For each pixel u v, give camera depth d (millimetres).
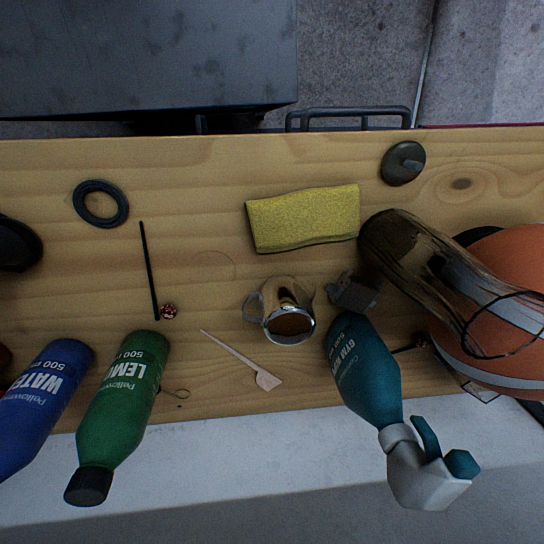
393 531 398
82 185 320
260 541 391
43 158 309
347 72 1056
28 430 311
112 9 362
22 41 368
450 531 397
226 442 513
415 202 377
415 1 978
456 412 557
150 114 888
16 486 456
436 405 572
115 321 419
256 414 561
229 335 454
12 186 320
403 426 306
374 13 982
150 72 396
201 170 331
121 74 394
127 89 403
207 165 329
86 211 334
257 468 474
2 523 413
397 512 417
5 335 412
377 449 498
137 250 370
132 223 353
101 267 377
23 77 385
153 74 398
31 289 382
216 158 327
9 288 378
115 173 324
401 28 1010
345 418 550
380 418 324
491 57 1080
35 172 315
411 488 266
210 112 901
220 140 318
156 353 401
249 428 536
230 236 374
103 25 368
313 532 399
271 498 436
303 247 392
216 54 394
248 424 543
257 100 425
